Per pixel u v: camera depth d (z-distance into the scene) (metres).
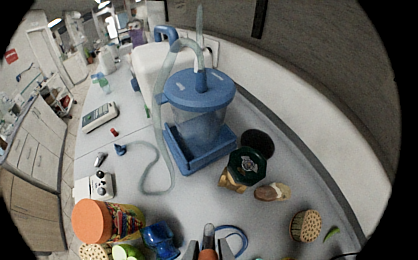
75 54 2.038
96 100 0.456
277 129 0.317
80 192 0.195
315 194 0.205
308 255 0.113
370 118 0.082
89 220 0.096
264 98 0.265
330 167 0.149
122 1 4.918
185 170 0.250
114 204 0.154
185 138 0.300
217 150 0.239
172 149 0.282
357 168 0.092
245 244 0.161
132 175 0.261
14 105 0.477
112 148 0.305
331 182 0.179
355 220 0.090
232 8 0.260
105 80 0.574
